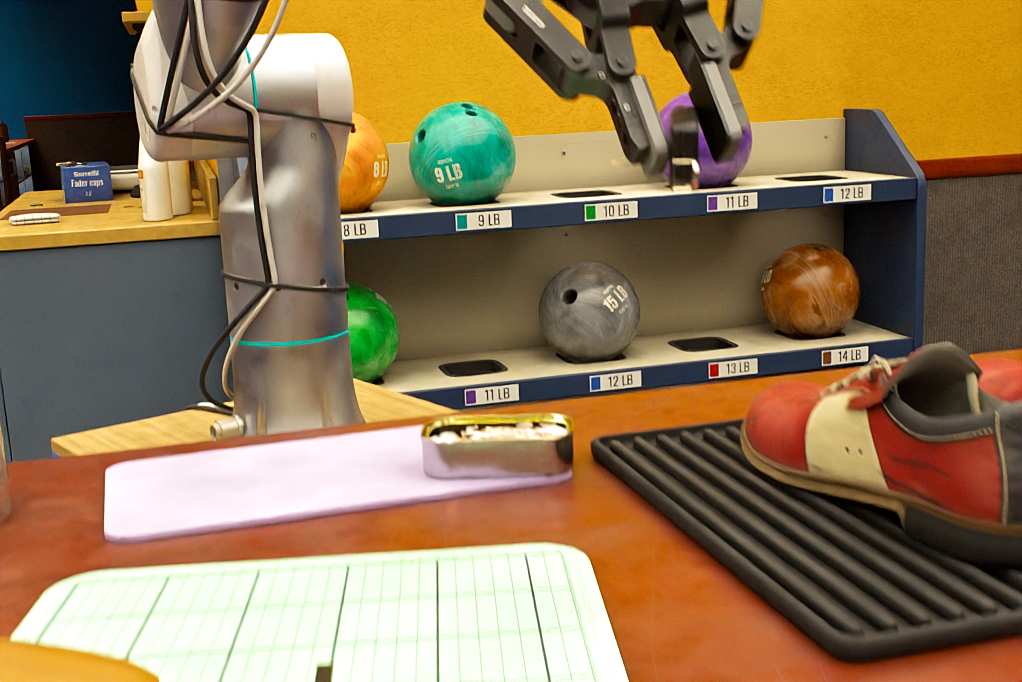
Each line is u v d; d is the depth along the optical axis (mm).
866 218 2848
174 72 1143
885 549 682
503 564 697
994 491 631
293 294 1255
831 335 2770
